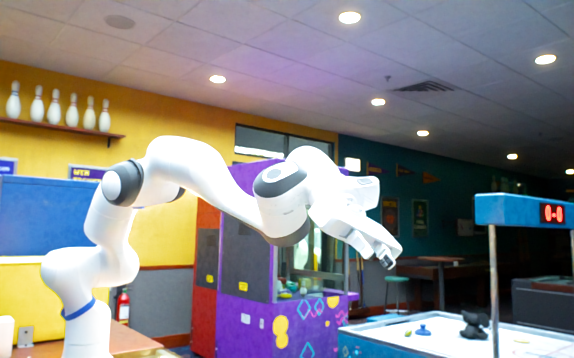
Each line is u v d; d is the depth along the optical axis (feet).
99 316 3.883
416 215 26.964
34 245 6.966
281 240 2.984
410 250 26.353
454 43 11.843
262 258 11.925
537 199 7.083
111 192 3.313
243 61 13.498
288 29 11.246
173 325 16.696
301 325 11.918
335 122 20.938
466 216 30.690
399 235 25.797
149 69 14.401
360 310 22.435
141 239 16.179
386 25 10.937
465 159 30.626
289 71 14.261
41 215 7.060
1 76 13.790
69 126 14.612
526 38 11.424
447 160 29.701
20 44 12.623
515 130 21.636
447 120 20.042
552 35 11.216
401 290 25.520
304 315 12.011
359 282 23.341
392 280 19.926
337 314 12.797
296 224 2.935
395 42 11.864
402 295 25.543
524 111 18.238
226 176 3.295
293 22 10.856
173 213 17.043
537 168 33.977
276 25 11.087
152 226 16.478
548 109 17.865
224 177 3.278
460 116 19.319
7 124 13.792
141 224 16.221
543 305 17.437
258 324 11.797
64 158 14.751
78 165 14.968
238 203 3.255
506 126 20.877
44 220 7.081
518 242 35.257
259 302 11.854
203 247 15.728
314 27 11.154
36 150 14.244
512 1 9.620
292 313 11.755
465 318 8.580
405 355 7.385
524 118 19.348
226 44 12.270
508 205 6.422
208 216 15.676
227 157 18.779
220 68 14.148
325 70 14.095
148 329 16.086
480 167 32.464
